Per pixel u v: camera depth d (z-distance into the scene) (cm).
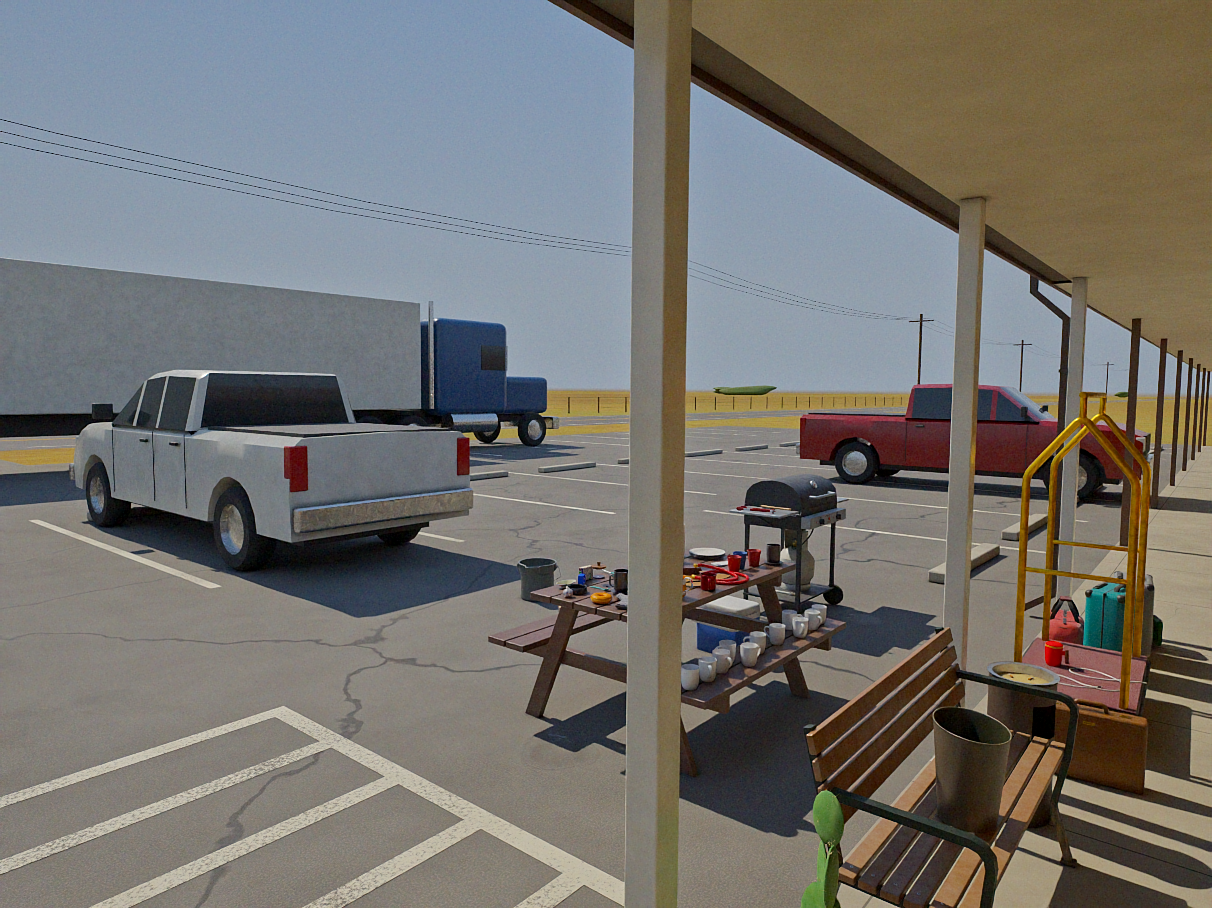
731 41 192.3
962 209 346.1
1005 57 200.0
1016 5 173.2
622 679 377.3
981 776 225.9
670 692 169.9
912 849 222.0
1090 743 345.9
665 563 165.8
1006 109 236.5
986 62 203.2
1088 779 347.1
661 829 170.0
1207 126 249.8
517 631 419.0
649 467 165.0
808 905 177.7
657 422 163.1
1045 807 310.9
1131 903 265.0
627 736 172.5
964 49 195.6
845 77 213.6
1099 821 315.8
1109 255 481.8
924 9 175.4
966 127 252.8
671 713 170.7
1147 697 446.1
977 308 345.3
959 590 354.8
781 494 586.5
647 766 169.3
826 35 188.6
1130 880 277.6
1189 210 363.1
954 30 185.4
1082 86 218.4
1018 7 174.1
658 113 159.1
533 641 402.6
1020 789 256.5
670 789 171.9
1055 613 521.2
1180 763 366.3
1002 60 201.9
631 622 170.2
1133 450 438.9
